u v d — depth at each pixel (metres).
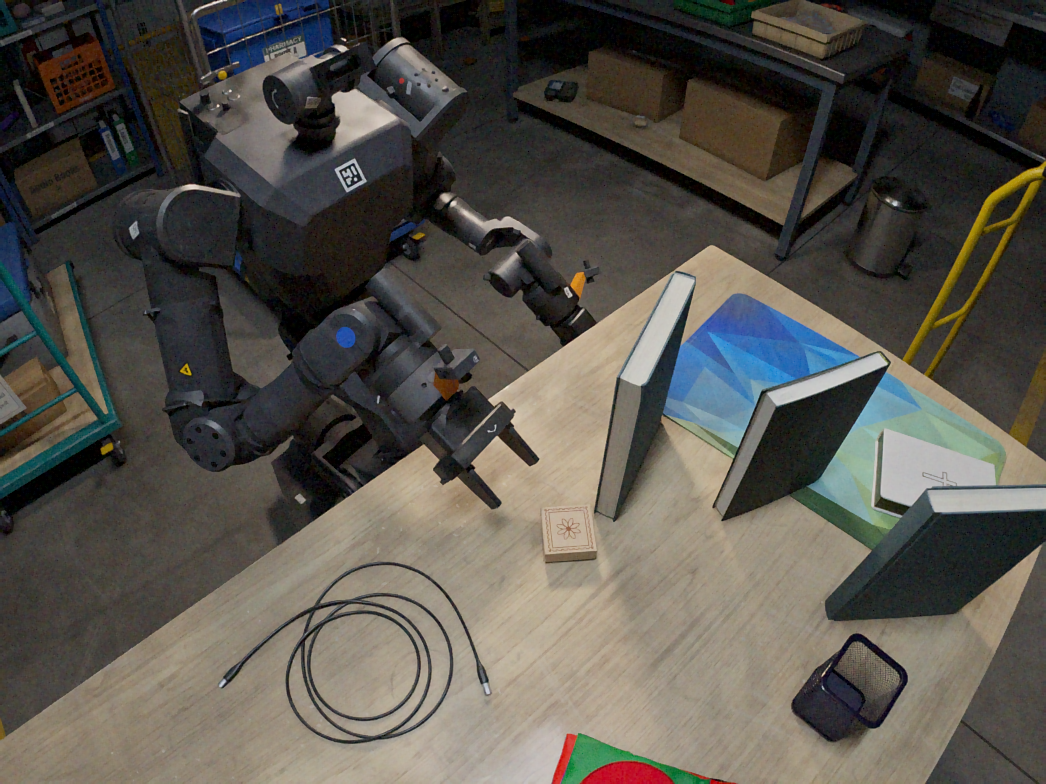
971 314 2.304
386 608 0.709
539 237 1.139
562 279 1.121
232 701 0.636
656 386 0.665
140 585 1.633
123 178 3.014
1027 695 1.326
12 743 0.580
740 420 0.877
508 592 0.725
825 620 0.682
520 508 0.798
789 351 0.964
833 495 0.790
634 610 0.705
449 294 2.404
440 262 2.536
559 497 0.807
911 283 2.429
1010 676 1.366
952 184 3.007
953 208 2.840
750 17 2.120
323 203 0.765
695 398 0.905
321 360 0.699
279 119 0.712
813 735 0.596
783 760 0.582
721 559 0.742
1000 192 1.026
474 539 0.771
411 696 0.646
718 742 0.601
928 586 0.600
